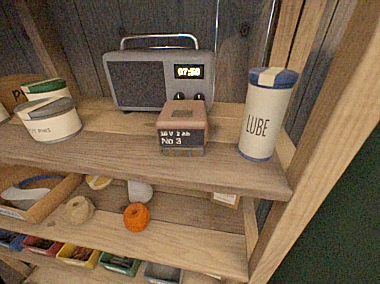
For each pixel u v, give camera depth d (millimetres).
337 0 397
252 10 435
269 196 226
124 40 364
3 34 594
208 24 469
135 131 360
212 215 544
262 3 424
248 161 271
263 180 236
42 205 523
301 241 501
